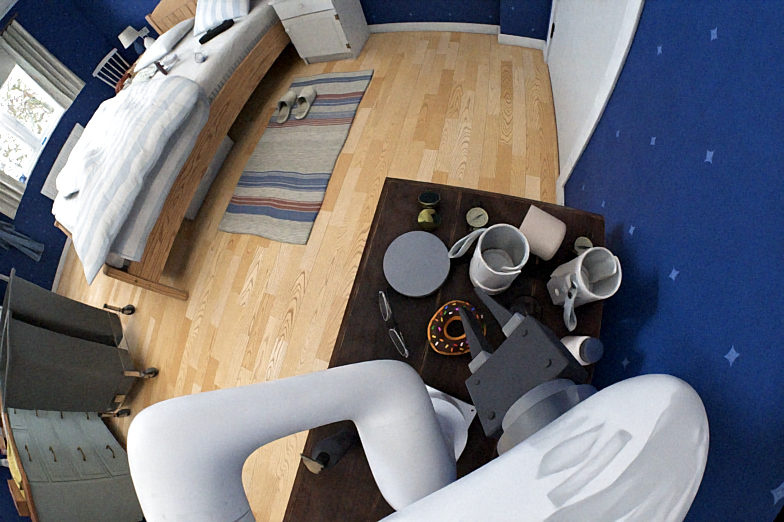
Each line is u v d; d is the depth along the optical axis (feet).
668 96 0.903
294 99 5.238
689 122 0.753
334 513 1.371
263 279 4.053
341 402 0.653
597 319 1.402
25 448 1.301
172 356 4.041
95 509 1.777
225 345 3.846
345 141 4.561
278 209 4.400
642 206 1.298
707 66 0.495
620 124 1.593
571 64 2.750
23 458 1.119
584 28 2.085
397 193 2.055
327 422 0.663
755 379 0.241
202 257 4.552
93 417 3.435
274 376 3.500
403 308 1.764
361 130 4.561
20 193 4.459
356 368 0.771
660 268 1.041
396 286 1.719
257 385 0.617
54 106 5.367
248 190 4.735
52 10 3.141
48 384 2.069
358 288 1.884
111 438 3.272
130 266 3.248
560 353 0.503
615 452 0.171
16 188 4.289
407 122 4.380
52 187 5.836
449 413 1.266
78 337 3.147
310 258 3.965
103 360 3.161
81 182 3.036
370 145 4.394
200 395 0.523
